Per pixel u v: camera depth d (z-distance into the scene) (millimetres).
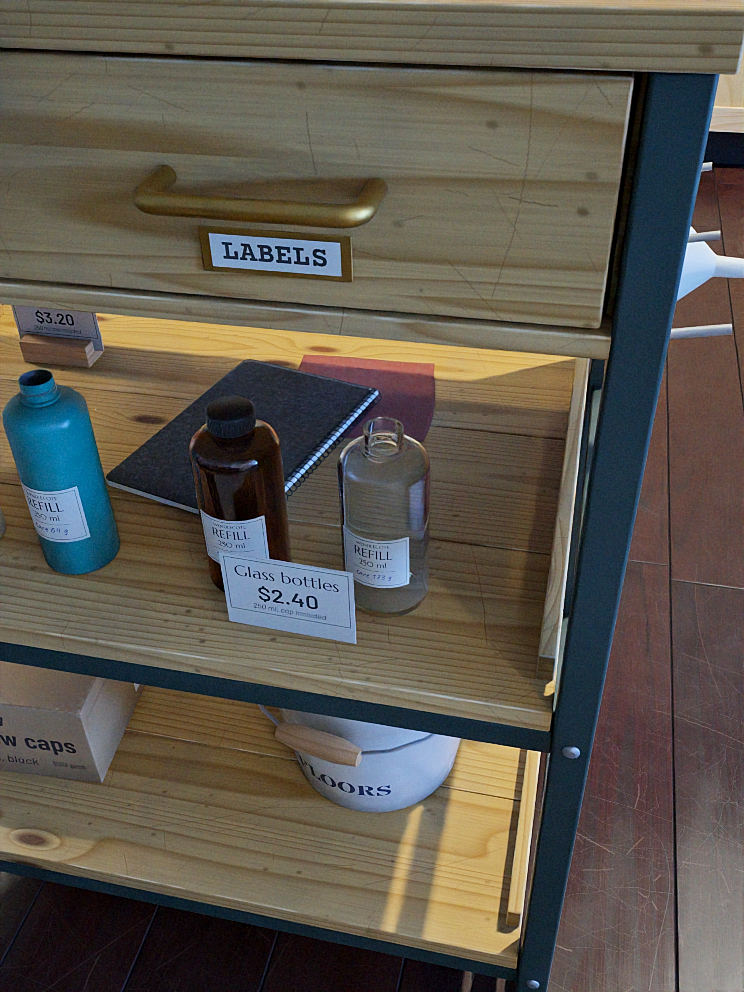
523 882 811
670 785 1081
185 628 658
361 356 939
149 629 658
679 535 1413
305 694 637
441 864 849
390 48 372
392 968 929
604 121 376
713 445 1587
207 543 663
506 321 444
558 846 672
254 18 377
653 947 939
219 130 413
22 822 892
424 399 873
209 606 674
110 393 897
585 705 578
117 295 475
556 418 847
